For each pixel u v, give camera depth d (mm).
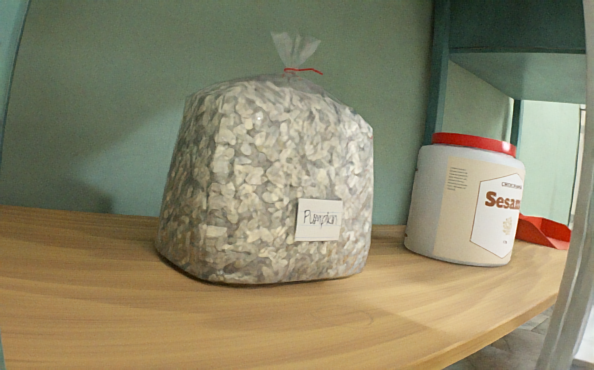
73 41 578
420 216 691
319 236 434
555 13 808
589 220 342
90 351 215
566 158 2036
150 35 656
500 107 1404
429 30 1096
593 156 338
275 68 813
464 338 324
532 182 1690
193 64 711
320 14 862
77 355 206
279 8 800
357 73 945
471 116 1273
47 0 538
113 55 623
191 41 703
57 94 576
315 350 281
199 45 713
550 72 978
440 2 1053
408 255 673
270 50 801
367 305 396
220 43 736
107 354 218
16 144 544
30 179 565
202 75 725
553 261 750
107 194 648
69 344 215
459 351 315
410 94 1068
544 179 1800
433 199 670
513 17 902
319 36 868
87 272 349
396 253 678
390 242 778
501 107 1409
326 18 873
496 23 942
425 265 610
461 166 639
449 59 1125
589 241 339
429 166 686
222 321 308
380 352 288
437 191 665
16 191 552
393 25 1003
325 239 440
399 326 346
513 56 946
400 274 537
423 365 281
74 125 601
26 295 262
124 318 275
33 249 369
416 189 718
